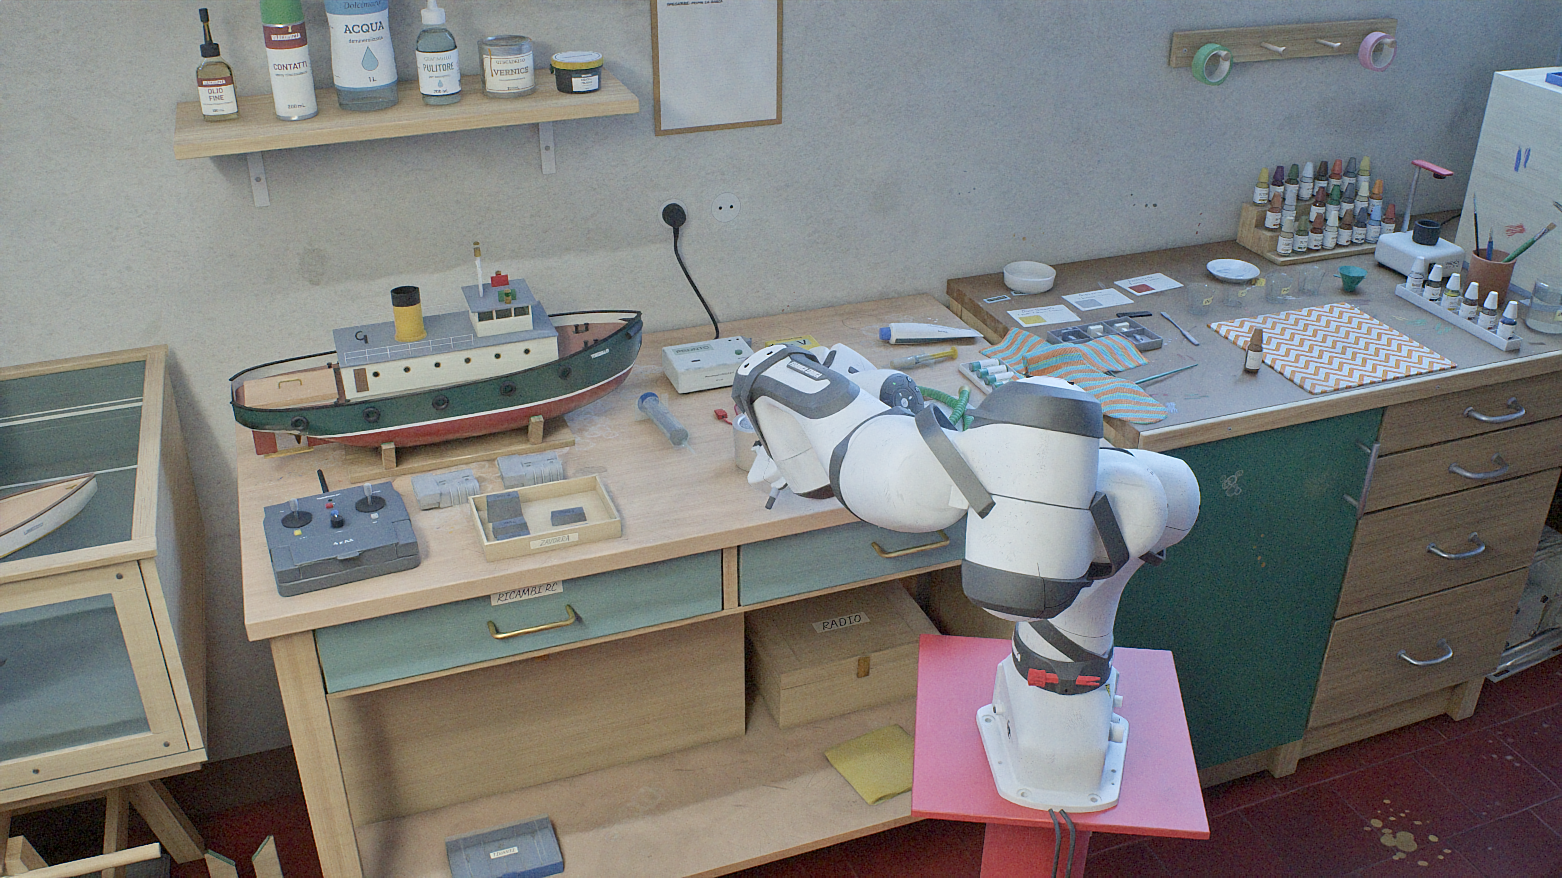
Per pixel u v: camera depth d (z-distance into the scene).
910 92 2.233
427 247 2.061
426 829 2.106
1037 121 2.345
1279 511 2.112
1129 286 2.396
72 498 1.669
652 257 2.202
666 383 2.093
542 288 2.158
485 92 1.855
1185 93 2.428
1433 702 2.599
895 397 1.530
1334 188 2.541
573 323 1.970
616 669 2.149
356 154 1.960
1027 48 2.273
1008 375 2.088
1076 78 2.333
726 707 2.267
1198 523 2.058
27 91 1.765
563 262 2.151
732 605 1.833
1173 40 2.358
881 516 1.257
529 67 1.848
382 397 1.767
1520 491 2.317
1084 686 1.575
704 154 2.154
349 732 2.023
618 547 1.691
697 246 2.222
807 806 2.160
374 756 2.058
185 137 1.688
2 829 1.642
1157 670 1.783
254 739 2.342
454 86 1.808
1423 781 2.463
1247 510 2.084
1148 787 1.589
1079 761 1.553
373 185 1.989
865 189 2.285
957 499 1.215
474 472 1.851
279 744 2.365
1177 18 2.351
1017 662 1.612
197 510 2.033
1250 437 2.014
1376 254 2.493
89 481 1.689
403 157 1.987
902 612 2.419
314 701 1.660
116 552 1.469
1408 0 2.513
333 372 1.837
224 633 2.230
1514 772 2.482
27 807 2.166
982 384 2.073
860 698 2.355
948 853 2.313
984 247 2.423
